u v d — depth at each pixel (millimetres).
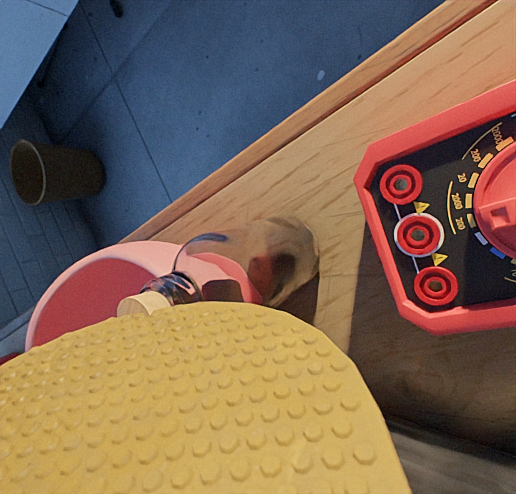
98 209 1692
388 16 912
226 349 69
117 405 62
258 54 1117
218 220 199
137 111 1436
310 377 59
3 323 1314
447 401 153
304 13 1019
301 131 164
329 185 162
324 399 53
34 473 52
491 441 147
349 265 164
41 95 1752
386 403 168
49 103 1731
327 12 987
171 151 1383
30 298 1420
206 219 204
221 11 1155
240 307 84
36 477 51
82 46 1530
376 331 164
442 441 144
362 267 161
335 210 163
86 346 83
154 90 1368
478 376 145
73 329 204
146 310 90
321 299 175
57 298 178
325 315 176
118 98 1478
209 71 1223
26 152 1477
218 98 1225
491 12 121
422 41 132
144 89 1393
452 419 154
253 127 1176
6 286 1370
